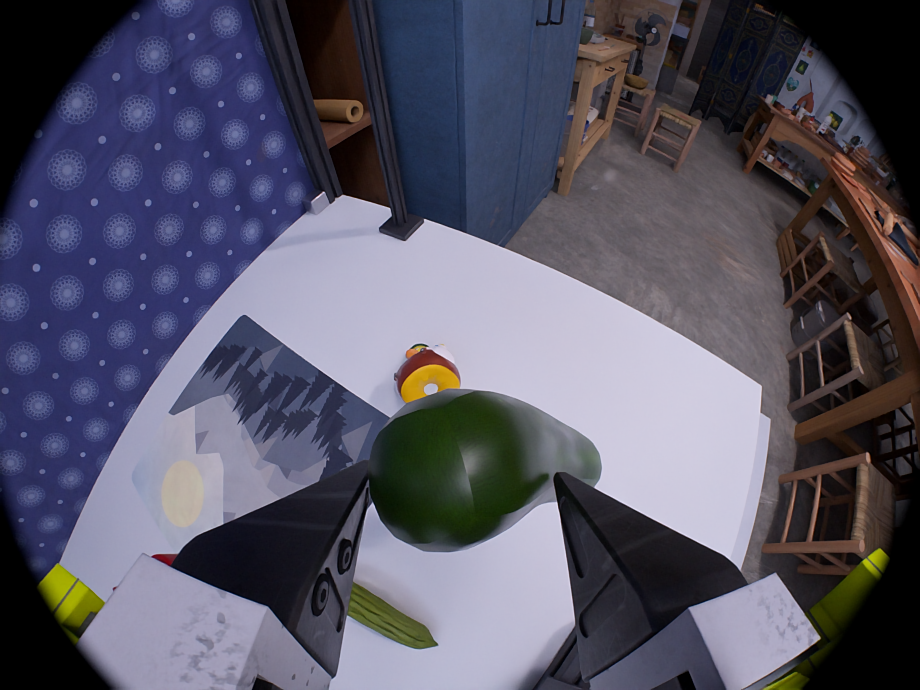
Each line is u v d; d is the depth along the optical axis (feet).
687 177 6.164
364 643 0.837
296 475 1.137
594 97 6.445
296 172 1.656
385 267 1.616
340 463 1.162
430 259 1.629
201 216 1.249
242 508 1.063
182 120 0.869
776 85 5.549
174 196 1.052
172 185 1.012
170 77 0.690
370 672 0.779
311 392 1.302
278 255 1.724
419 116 2.156
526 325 1.425
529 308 1.468
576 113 3.948
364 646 0.831
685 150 5.583
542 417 0.354
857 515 1.375
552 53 2.464
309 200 1.786
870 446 2.732
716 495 1.014
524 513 0.263
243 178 1.358
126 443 1.173
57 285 0.668
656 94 10.167
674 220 5.230
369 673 0.776
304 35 1.570
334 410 1.263
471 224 3.098
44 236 0.542
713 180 6.252
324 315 1.491
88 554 0.840
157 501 1.041
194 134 0.965
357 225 1.796
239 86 1.000
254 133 1.250
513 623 0.872
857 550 1.186
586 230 4.987
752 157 6.261
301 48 1.697
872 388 1.959
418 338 1.411
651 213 5.296
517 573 0.961
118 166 0.721
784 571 2.256
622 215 5.220
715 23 10.108
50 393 0.737
